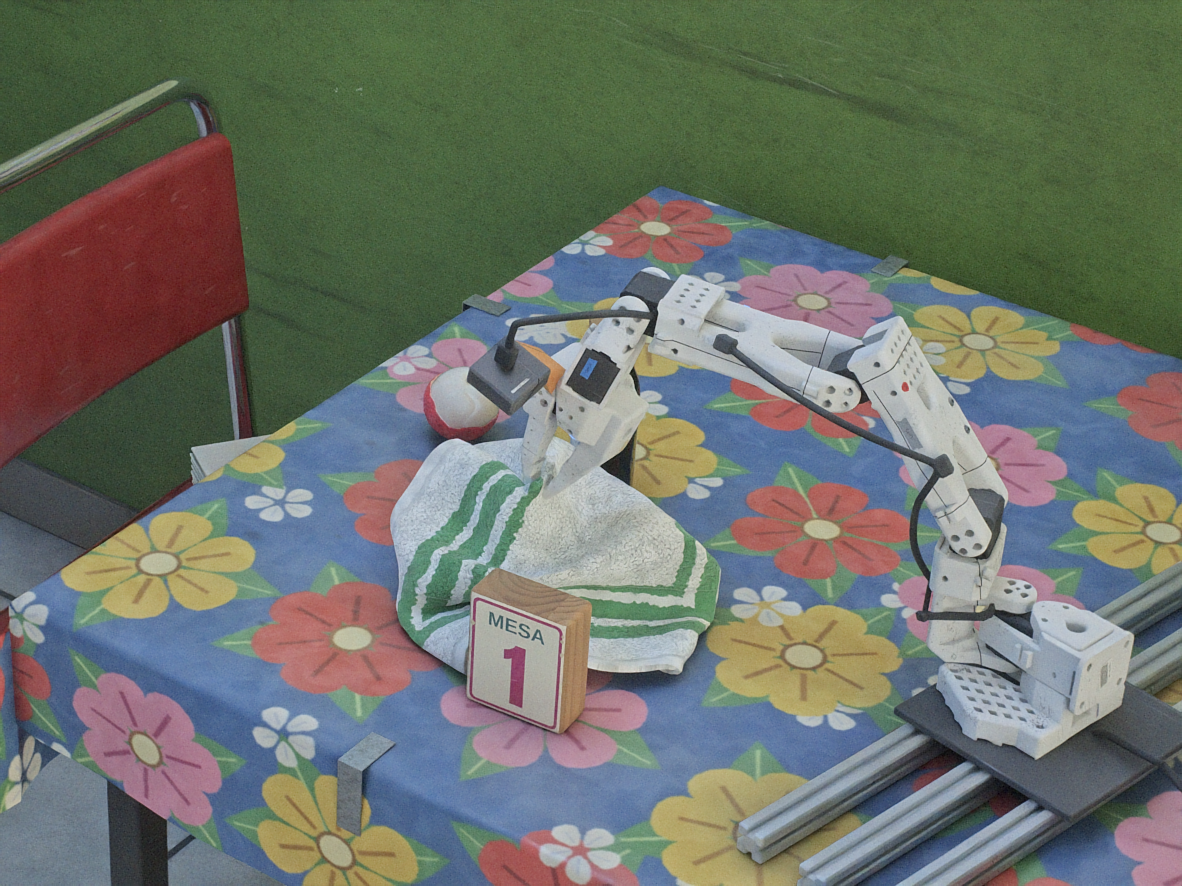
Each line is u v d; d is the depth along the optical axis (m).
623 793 1.612
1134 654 1.764
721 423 1.988
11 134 2.908
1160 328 2.218
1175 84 2.120
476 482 1.743
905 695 1.712
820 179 2.345
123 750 1.741
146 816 1.844
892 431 1.592
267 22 2.632
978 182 2.257
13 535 3.142
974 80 2.219
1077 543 1.875
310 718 1.658
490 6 2.470
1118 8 2.121
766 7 2.303
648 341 2.088
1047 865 1.577
